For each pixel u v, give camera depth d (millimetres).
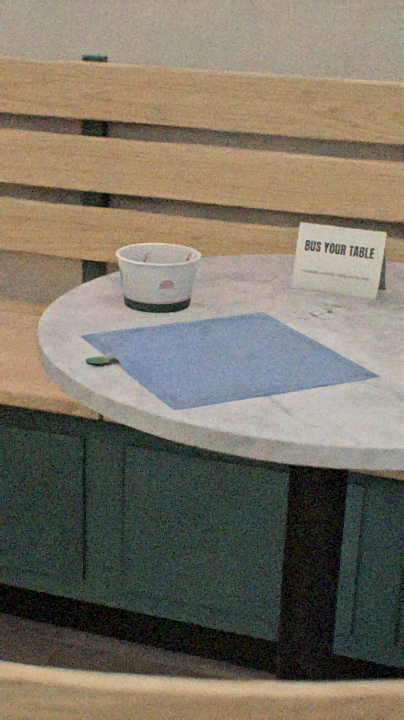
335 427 915
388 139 1874
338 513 1215
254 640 1849
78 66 2003
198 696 500
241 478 1722
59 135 2057
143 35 2018
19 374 1850
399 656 1740
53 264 2217
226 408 945
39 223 2124
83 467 1807
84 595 1890
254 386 992
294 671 1276
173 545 1798
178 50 2006
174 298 1186
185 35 1994
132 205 2126
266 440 897
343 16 1900
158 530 1798
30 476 1842
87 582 1880
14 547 1897
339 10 1899
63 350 1067
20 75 2043
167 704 502
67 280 2219
